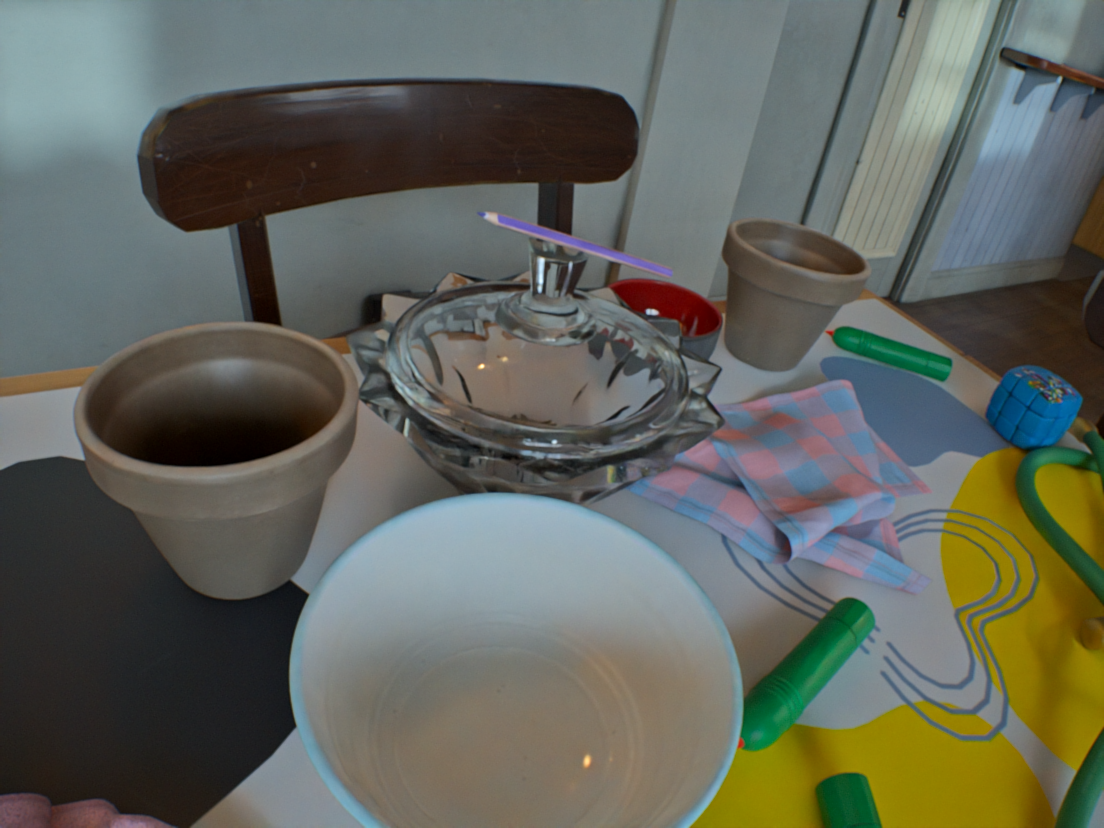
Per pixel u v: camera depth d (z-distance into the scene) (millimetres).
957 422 530
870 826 235
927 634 345
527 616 297
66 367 1128
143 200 1045
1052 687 321
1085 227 4136
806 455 425
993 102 2296
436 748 256
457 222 1350
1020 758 285
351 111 613
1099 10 2350
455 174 707
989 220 2764
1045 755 287
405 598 274
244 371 328
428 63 1142
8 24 816
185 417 320
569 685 284
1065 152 2795
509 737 264
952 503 441
